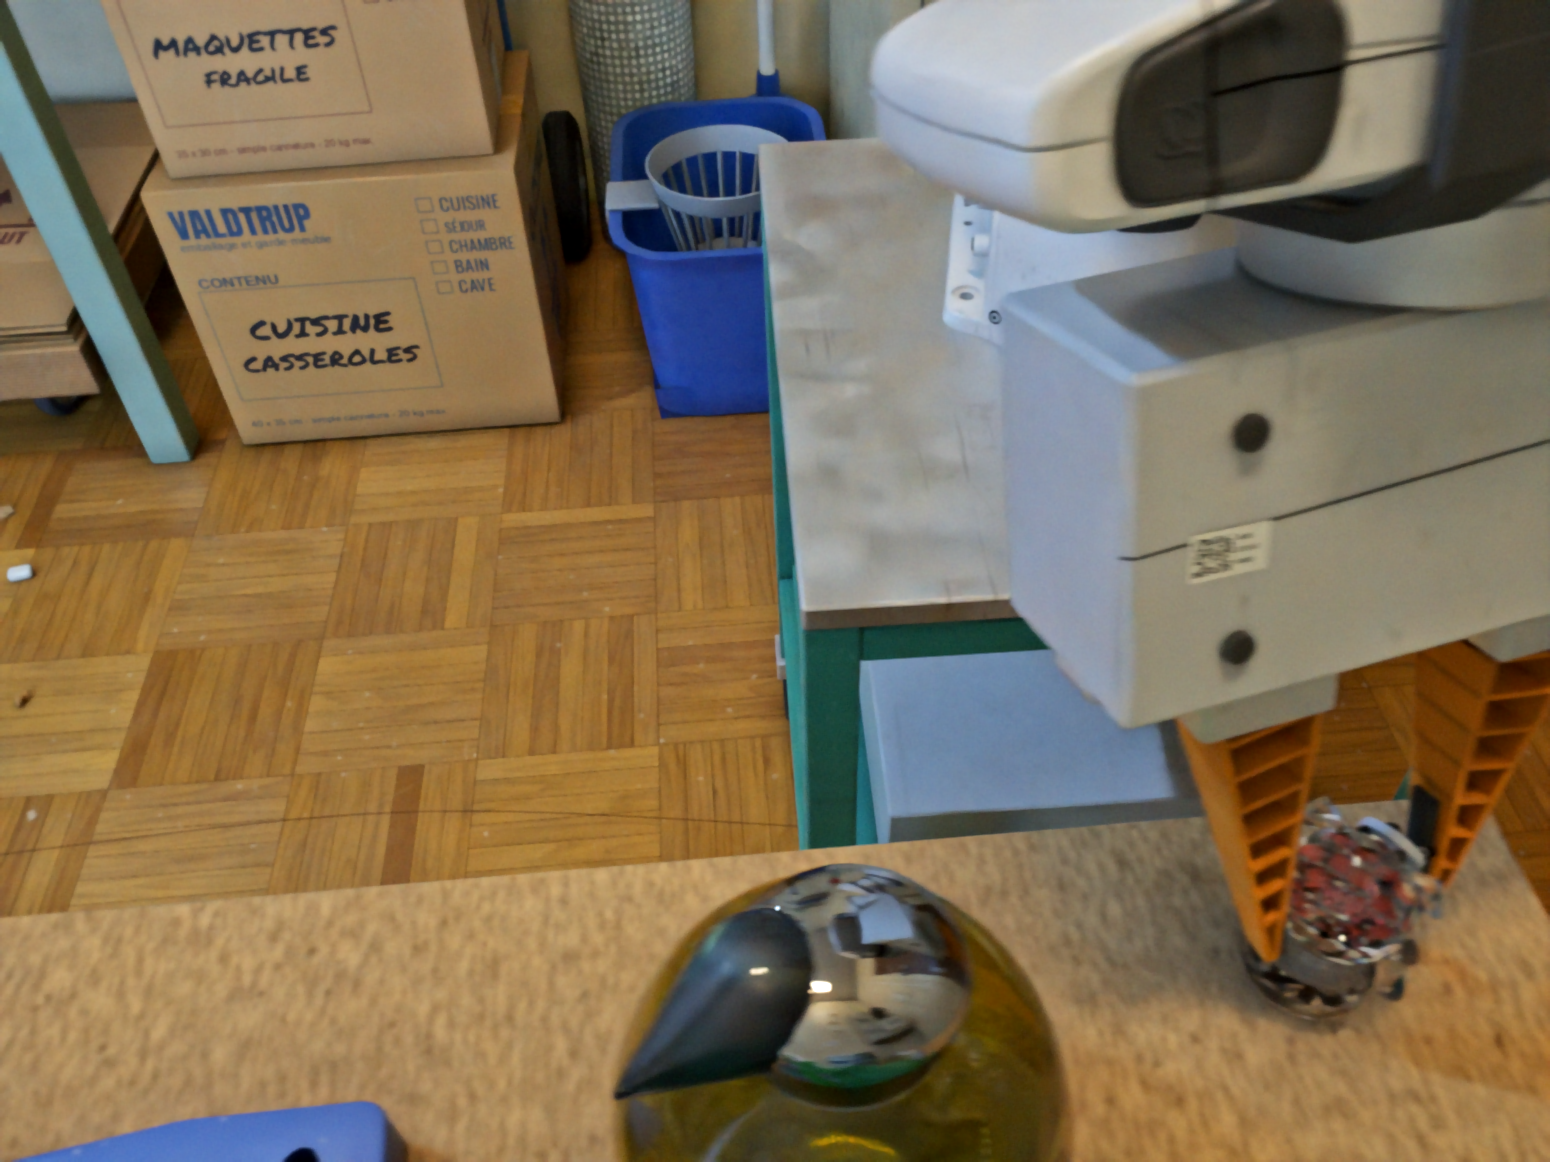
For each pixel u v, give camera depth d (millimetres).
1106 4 170
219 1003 323
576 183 1816
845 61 1719
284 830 1255
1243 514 207
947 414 701
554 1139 298
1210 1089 302
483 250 1485
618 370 1749
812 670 637
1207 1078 304
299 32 1324
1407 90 167
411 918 338
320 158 1420
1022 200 168
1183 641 215
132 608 1466
